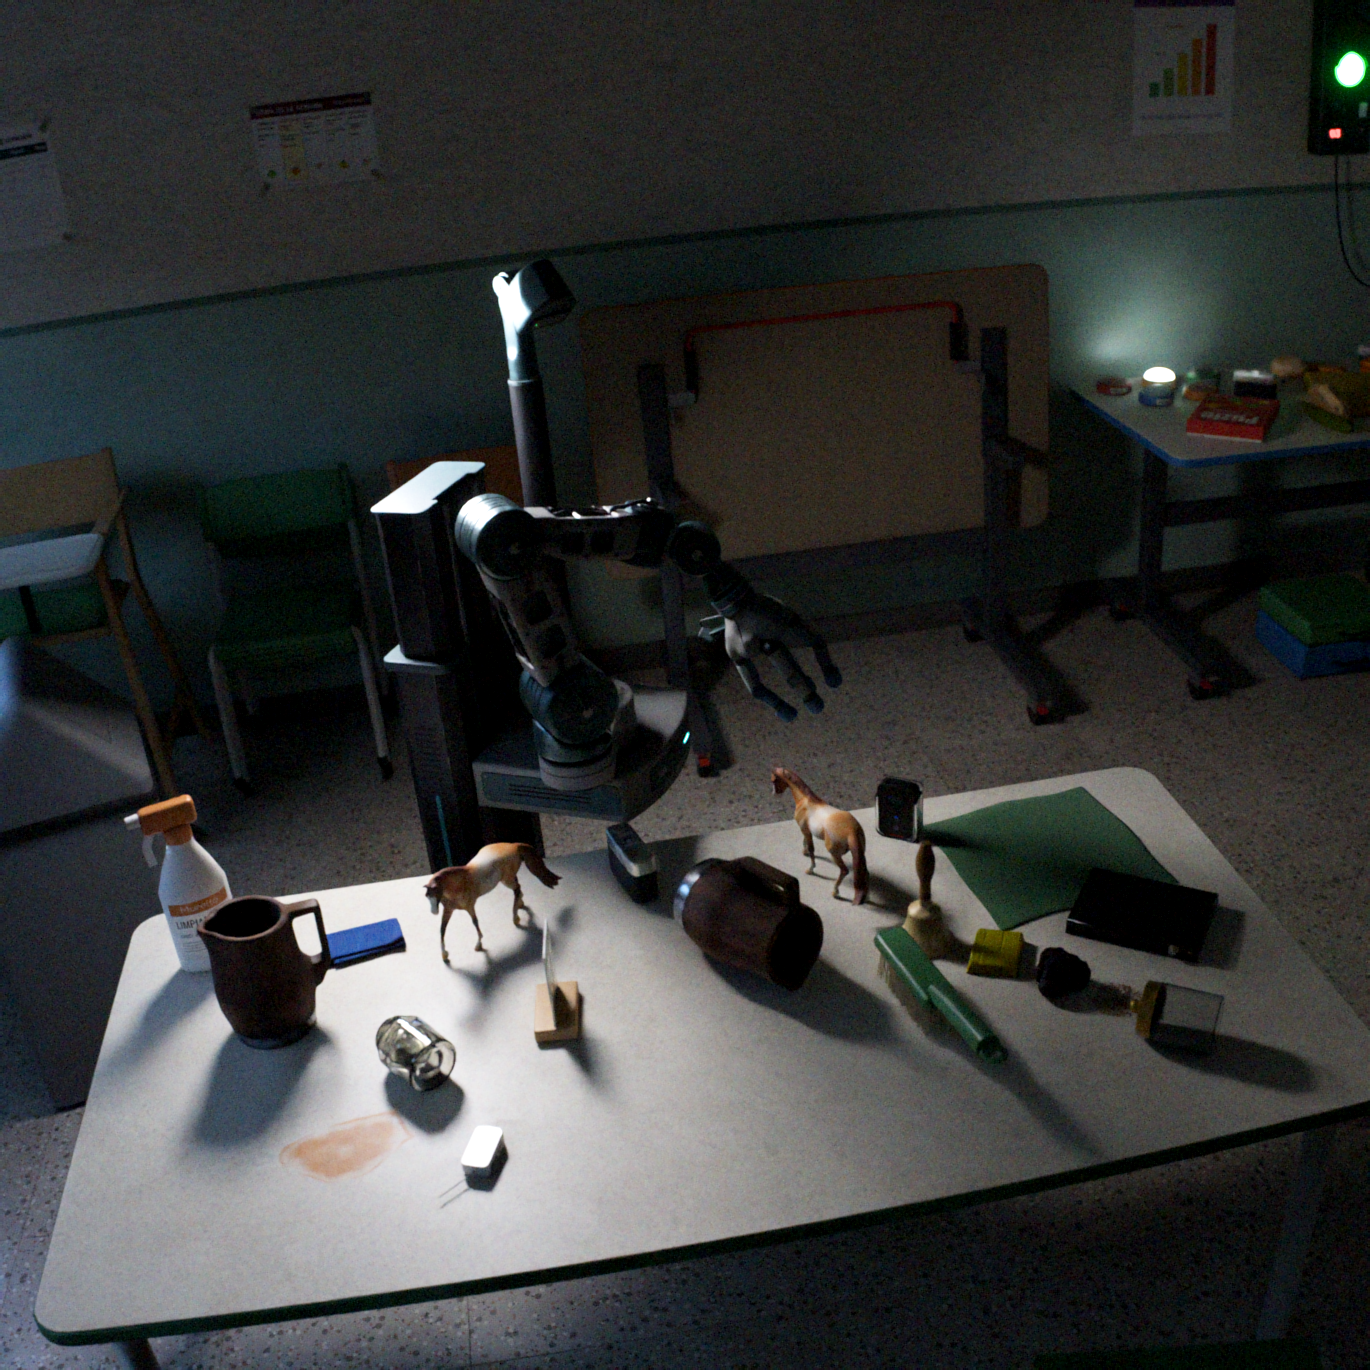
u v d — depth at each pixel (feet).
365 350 12.063
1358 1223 7.192
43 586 12.517
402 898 6.997
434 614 7.005
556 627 6.474
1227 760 11.437
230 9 10.670
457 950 6.591
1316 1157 5.573
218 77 10.887
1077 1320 6.888
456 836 7.535
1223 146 12.341
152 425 12.048
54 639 10.979
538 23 11.092
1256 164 12.456
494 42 11.107
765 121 11.709
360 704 13.474
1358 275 13.080
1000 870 6.775
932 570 13.804
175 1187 5.351
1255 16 11.844
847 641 13.950
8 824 7.947
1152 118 12.134
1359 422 11.516
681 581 12.304
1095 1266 7.176
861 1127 5.389
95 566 10.752
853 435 12.093
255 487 11.921
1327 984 5.824
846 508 12.356
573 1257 4.937
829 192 12.054
